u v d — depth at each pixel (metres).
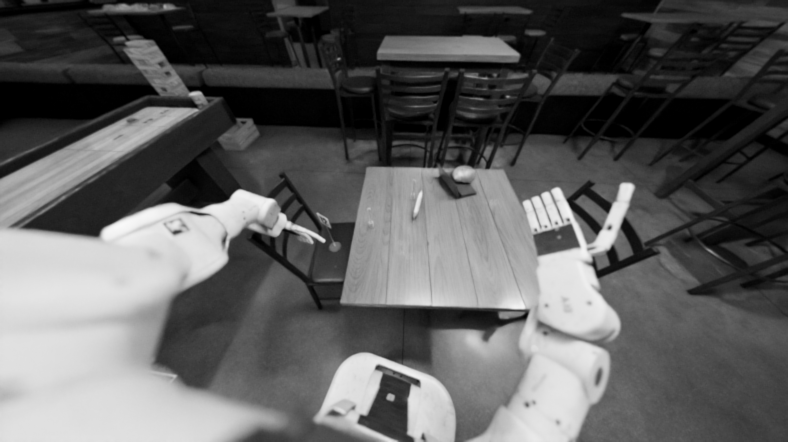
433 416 0.756
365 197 0.961
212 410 0.086
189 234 0.318
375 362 0.862
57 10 3.640
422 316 1.298
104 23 3.048
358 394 0.796
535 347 0.332
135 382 0.084
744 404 1.062
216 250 0.352
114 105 2.920
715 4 3.174
